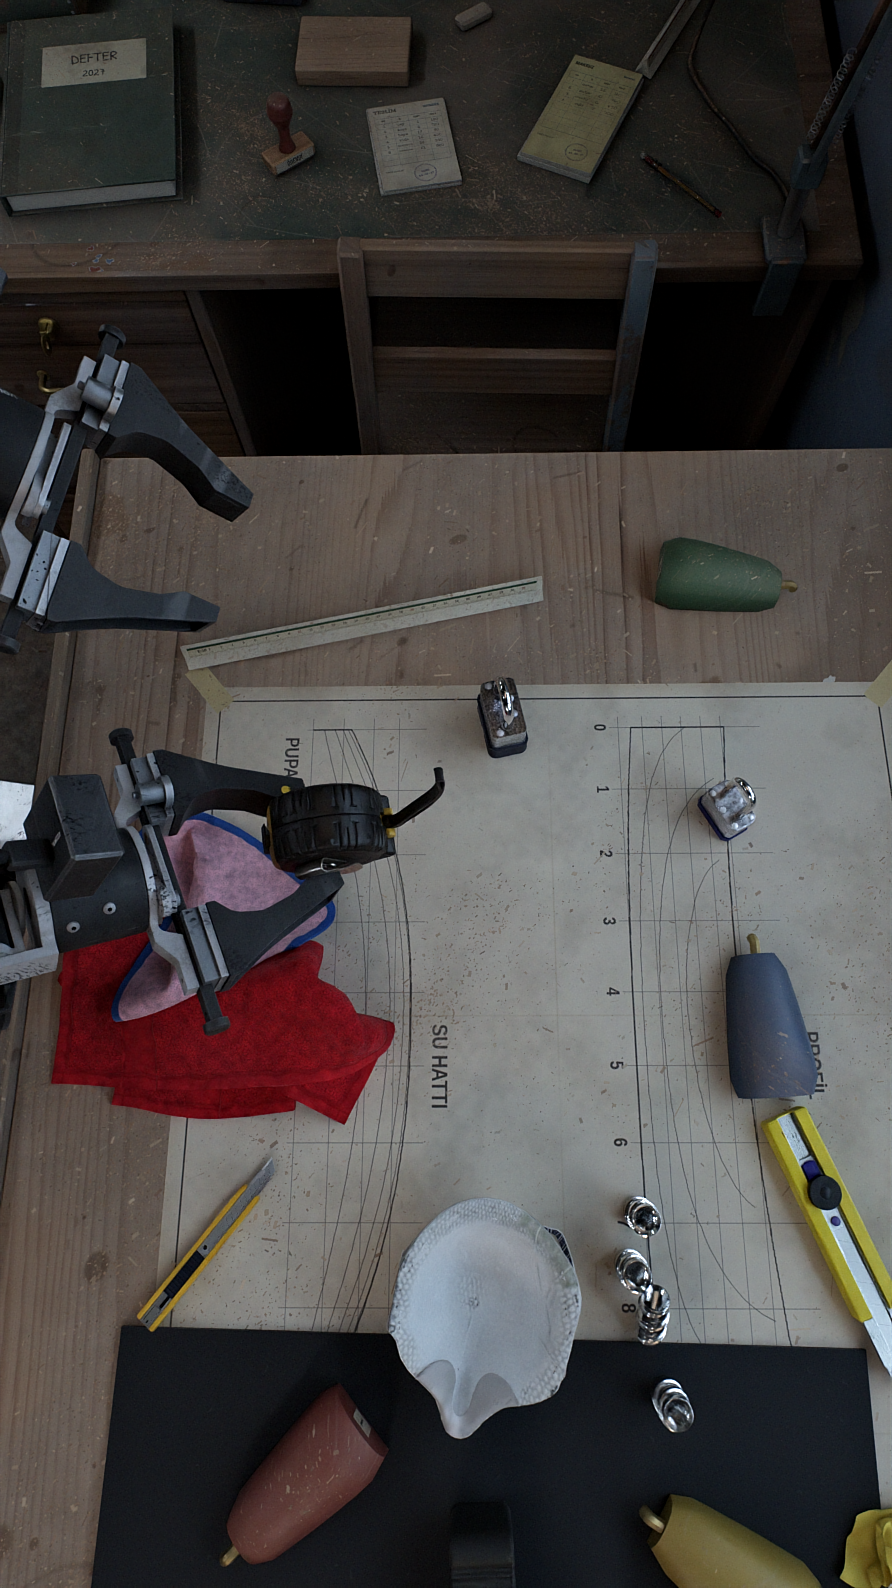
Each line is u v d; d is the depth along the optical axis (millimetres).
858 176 1172
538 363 1179
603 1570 584
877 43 832
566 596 793
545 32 1205
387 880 722
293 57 1200
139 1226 652
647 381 1959
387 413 1405
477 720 760
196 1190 658
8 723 1753
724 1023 685
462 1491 598
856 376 1182
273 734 760
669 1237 643
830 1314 627
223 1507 597
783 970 672
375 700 767
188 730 762
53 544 424
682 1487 596
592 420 1394
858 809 732
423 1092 674
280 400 1634
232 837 729
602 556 804
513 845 728
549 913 712
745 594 764
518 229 1108
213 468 472
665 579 764
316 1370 619
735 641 777
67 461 436
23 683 1777
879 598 787
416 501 823
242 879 713
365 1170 659
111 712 768
